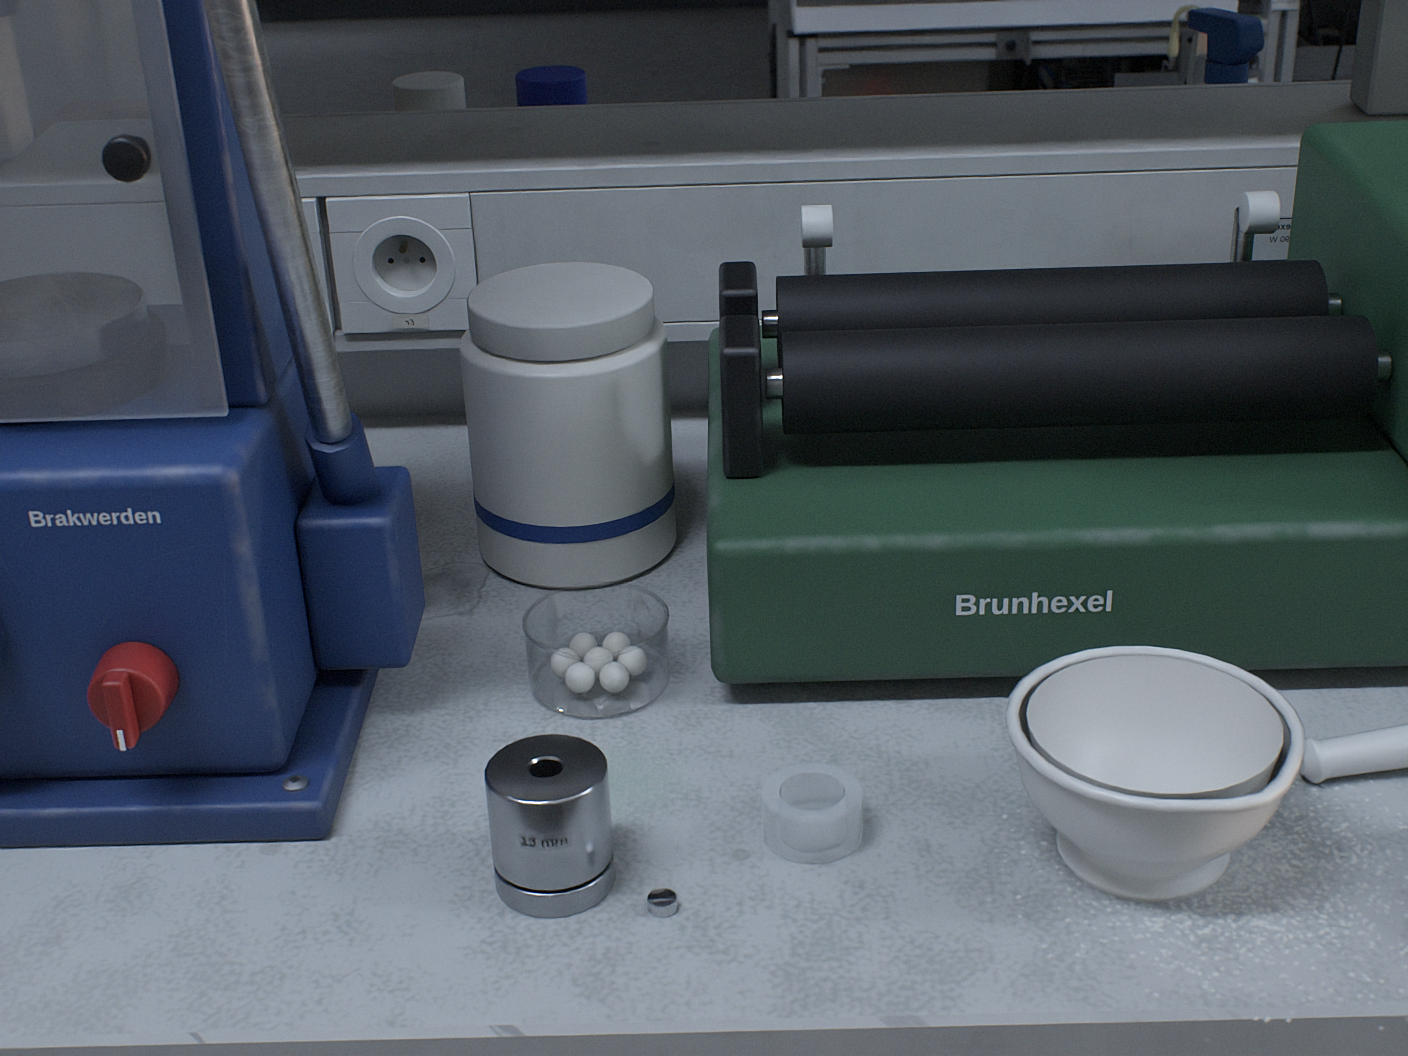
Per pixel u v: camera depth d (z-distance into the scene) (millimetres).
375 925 755
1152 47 2736
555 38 6236
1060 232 1104
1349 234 957
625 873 779
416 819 818
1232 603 859
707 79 5668
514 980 722
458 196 1092
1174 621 864
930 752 851
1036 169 1087
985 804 814
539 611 979
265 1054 704
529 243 1108
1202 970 715
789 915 752
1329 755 810
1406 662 874
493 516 994
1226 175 1088
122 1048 702
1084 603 859
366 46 6222
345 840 806
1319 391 881
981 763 842
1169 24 2722
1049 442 931
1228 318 950
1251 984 707
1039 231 1104
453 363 1201
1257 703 768
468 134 1159
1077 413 889
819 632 867
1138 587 855
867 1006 703
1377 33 1104
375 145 1144
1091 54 2741
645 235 1105
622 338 950
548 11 6584
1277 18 2717
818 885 768
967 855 783
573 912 755
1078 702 797
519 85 1415
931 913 750
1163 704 800
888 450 929
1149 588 856
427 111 1211
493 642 952
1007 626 865
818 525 859
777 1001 707
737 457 899
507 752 761
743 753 855
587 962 730
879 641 869
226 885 781
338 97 5621
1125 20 2701
